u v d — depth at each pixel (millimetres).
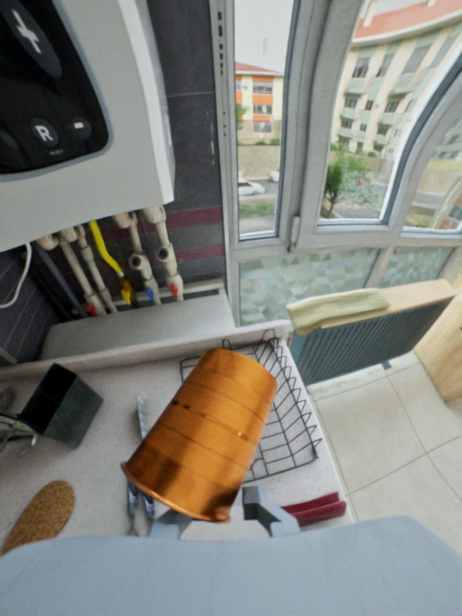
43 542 66
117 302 679
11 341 422
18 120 147
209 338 472
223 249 654
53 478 302
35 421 312
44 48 128
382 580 57
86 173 194
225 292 786
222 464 106
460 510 801
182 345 469
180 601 52
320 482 312
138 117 166
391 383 1312
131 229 484
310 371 1071
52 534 252
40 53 129
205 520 85
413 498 826
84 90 141
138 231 552
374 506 824
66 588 56
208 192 517
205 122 386
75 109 147
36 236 226
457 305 1022
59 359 437
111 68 137
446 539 749
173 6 262
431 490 841
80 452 344
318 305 770
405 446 1010
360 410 1214
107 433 377
